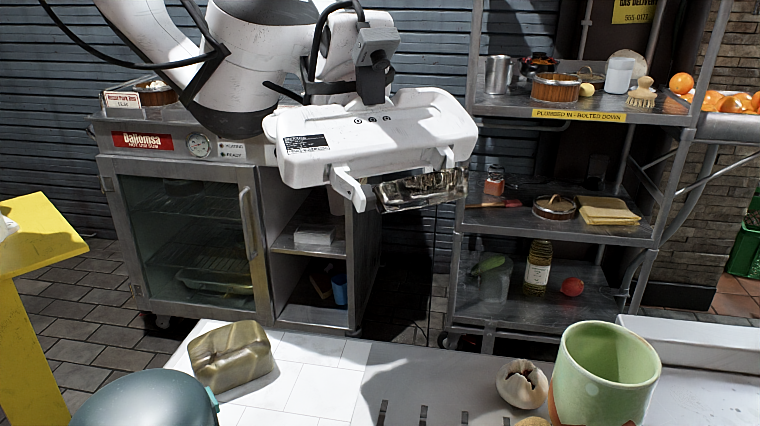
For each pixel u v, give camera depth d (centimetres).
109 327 186.8
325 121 44.8
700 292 193.1
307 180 42.4
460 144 47.1
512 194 166.0
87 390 158.7
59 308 197.0
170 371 19.8
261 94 52.0
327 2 54.1
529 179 177.9
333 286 168.8
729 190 173.5
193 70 55.3
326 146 42.1
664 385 52.2
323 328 162.6
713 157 140.4
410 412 49.0
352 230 142.9
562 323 159.8
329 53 45.5
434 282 214.9
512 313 164.5
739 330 55.0
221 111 52.2
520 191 168.2
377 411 49.1
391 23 45.6
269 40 47.4
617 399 38.9
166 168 141.4
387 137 44.5
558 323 159.8
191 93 52.5
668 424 47.6
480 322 162.6
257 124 54.6
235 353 50.8
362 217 156.2
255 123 54.3
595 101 133.8
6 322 91.0
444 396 50.9
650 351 42.0
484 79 154.3
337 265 195.3
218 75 49.7
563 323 159.8
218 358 50.2
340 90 47.9
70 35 56.8
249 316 162.6
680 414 48.7
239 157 138.3
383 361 55.4
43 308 197.1
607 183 175.0
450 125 47.4
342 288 167.2
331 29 43.9
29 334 94.7
